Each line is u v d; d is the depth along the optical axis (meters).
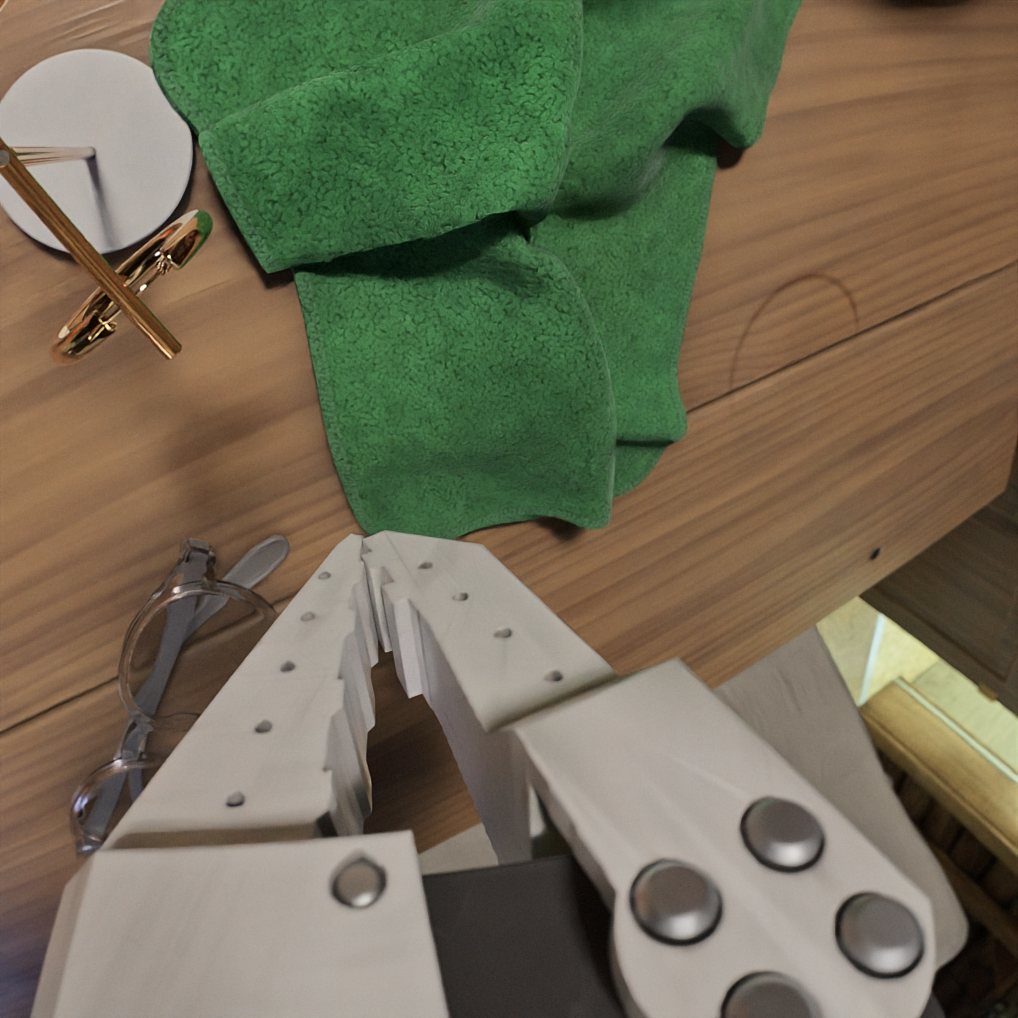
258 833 0.057
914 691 2.360
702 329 0.232
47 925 0.233
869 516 0.342
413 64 0.129
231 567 0.198
